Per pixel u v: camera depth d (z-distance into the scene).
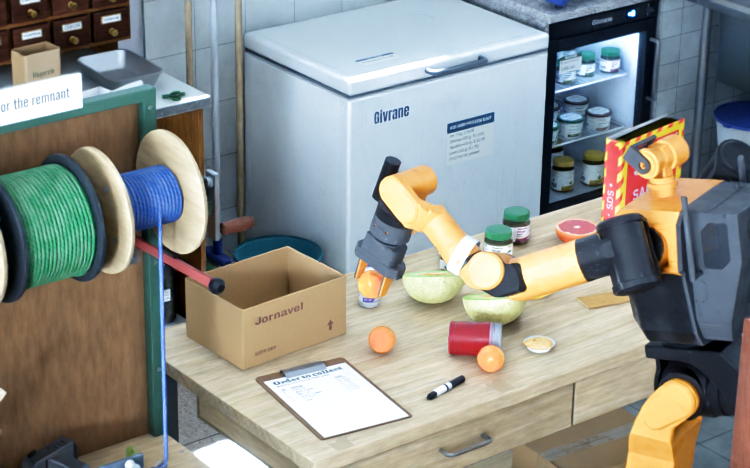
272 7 7.083
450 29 7.017
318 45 6.845
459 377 4.677
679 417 4.405
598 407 4.891
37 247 3.821
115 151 4.197
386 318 4.984
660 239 4.213
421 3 7.278
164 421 4.144
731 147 4.450
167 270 6.558
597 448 5.356
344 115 6.604
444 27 7.036
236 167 7.222
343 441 4.436
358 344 4.856
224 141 7.152
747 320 2.351
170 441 4.468
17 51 6.078
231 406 4.576
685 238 4.192
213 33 6.771
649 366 4.954
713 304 4.254
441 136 6.858
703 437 6.226
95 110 4.106
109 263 4.017
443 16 7.147
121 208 3.924
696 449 6.159
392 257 4.388
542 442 5.382
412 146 6.794
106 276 4.289
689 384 4.384
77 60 6.377
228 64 7.052
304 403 4.581
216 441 6.172
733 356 4.338
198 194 4.006
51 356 4.272
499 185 7.098
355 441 4.438
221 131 7.129
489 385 4.678
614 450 5.348
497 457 5.707
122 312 4.345
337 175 6.718
